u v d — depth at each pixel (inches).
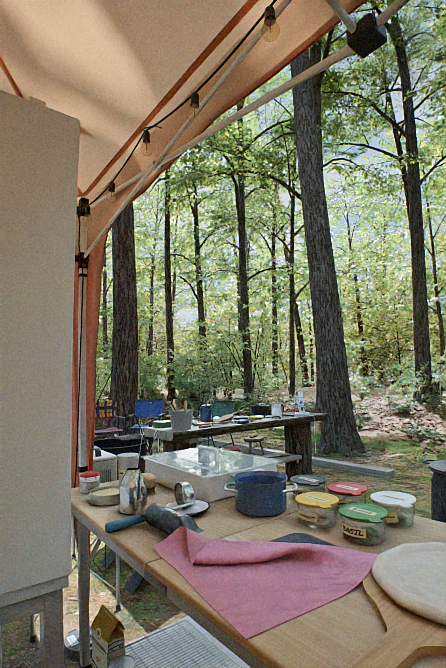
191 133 44.44
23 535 28.64
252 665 19.86
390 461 206.59
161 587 27.62
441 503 73.33
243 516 37.87
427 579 23.43
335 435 232.97
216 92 40.38
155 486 46.18
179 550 29.97
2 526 27.81
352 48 24.99
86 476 47.12
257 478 43.05
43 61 44.96
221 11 35.28
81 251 69.94
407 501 33.86
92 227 71.18
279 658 17.78
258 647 18.66
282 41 33.35
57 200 33.23
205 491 42.55
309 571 26.03
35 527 29.25
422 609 19.55
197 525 35.75
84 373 68.62
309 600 22.62
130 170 58.55
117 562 77.43
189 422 133.87
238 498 38.97
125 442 205.75
